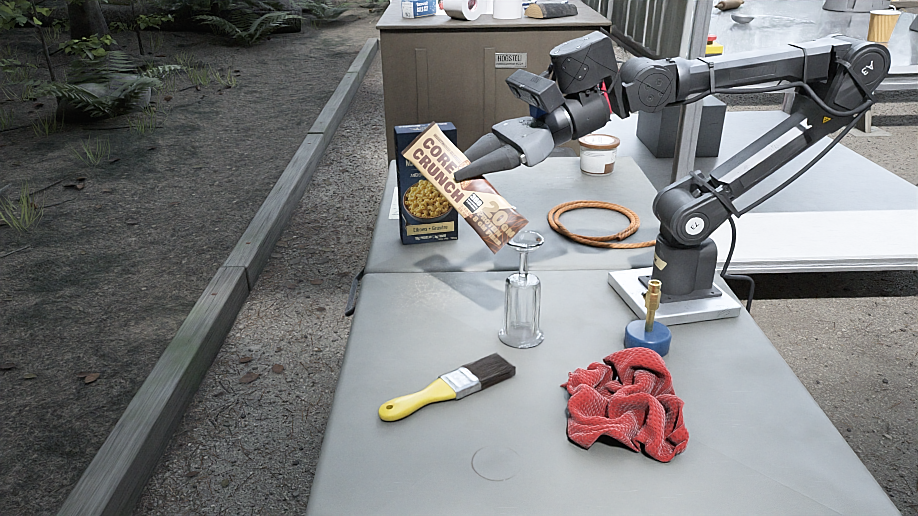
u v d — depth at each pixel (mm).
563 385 866
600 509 691
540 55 2402
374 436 791
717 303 1011
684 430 751
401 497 708
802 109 948
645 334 925
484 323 1006
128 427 1779
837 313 2445
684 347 944
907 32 2549
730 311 1003
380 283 1119
